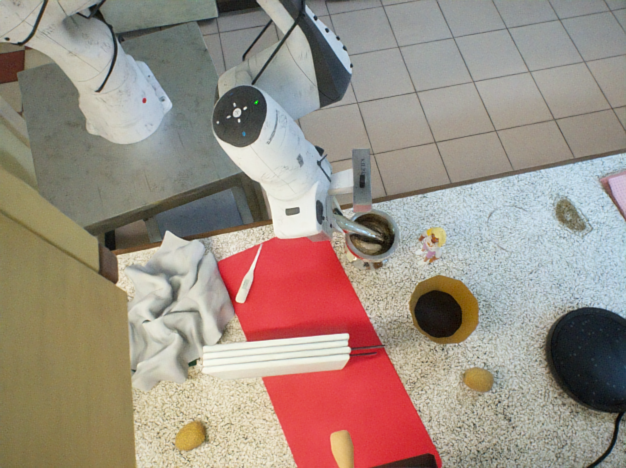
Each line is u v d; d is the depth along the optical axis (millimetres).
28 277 140
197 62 1020
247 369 622
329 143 2026
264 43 2261
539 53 2234
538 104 2111
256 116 466
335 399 757
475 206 904
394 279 844
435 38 2274
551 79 2170
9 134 1244
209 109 968
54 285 154
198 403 759
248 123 467
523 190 919
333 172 1966
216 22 2318
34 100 978
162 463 723
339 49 525
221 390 767
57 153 924
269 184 546
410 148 2015
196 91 987
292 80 523
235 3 2309
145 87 884
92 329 176
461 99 2122
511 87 2150
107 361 183
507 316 816
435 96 2129
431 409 755
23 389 126
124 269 852
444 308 773
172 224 1595
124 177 902
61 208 875
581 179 929
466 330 736
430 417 750
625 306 824
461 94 2134
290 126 500
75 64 737
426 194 915
